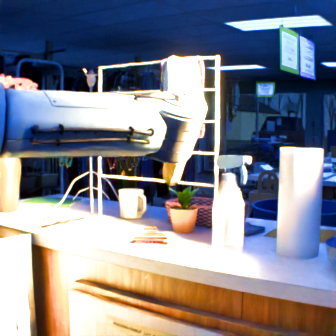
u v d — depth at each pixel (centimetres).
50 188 499.1
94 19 522.0
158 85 655.0
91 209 183.0
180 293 122.4
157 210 193.3
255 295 110.1
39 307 156.6
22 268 146.9
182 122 76.1
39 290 155.6
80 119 67.3
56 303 151.1
